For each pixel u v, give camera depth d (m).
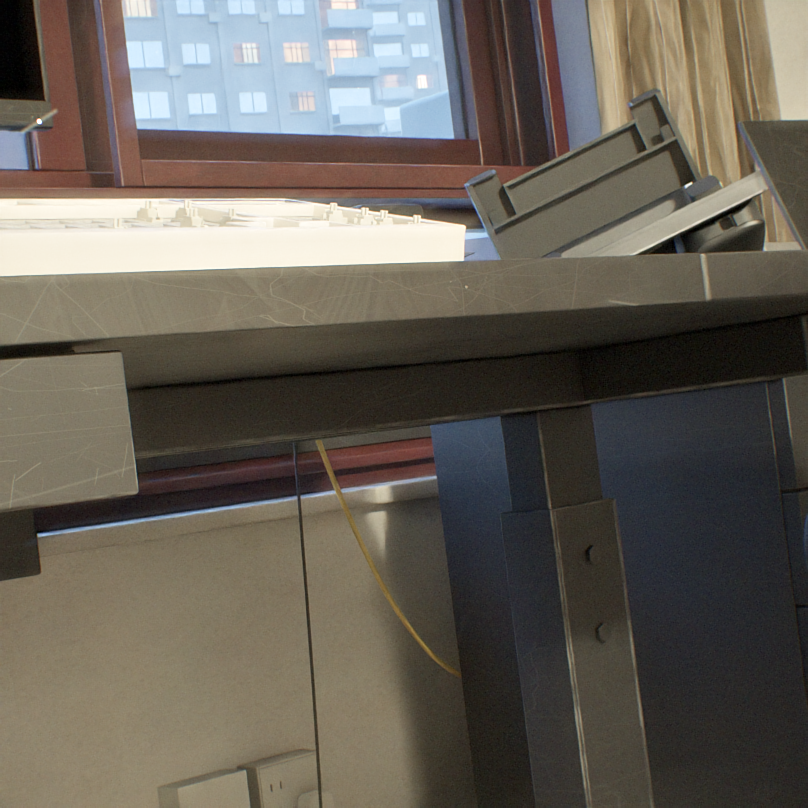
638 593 1.746
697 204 1.286
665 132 1.395
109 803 1.768
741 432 1.646
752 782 1.666
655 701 1.740
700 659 1.698
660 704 1.736
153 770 1.806
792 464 1.611
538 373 1.344
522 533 1.434
